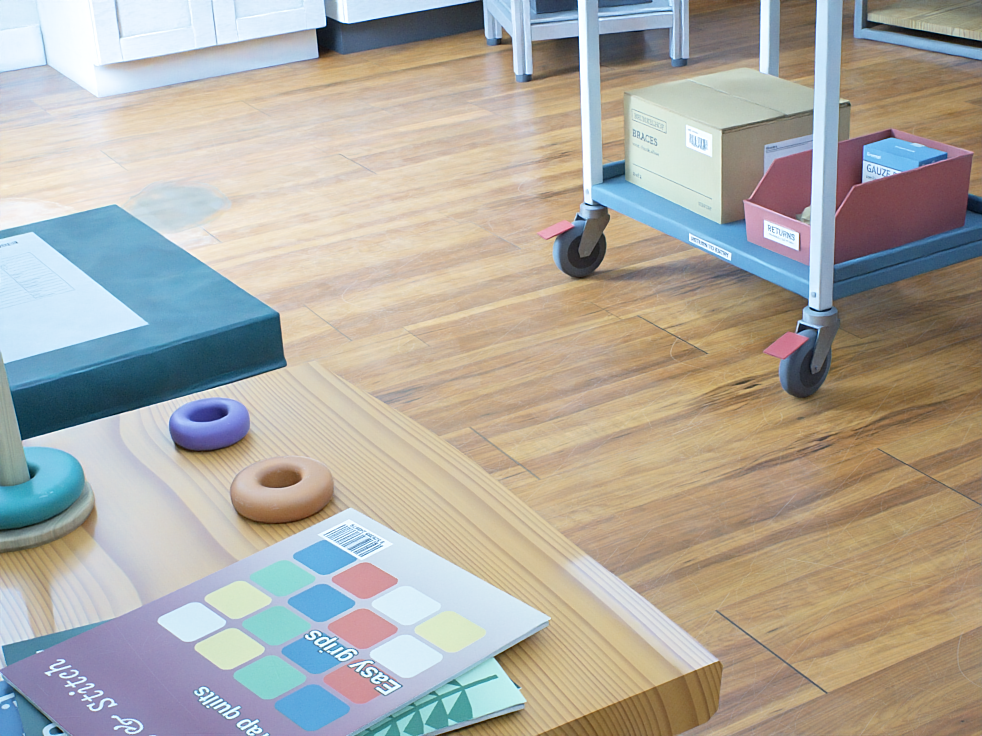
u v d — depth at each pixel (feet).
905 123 11.682
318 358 8.459
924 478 6.951
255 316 5.029
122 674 3.237
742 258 8.011
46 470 3.905
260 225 10.429
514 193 10.733
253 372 5.053
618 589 3.502
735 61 13.555
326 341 8.657
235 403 4.293
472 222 10.256
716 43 14.156
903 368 7.958
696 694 3.245
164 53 13.541
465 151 11.653
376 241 10.035
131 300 5.210
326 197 10.874
